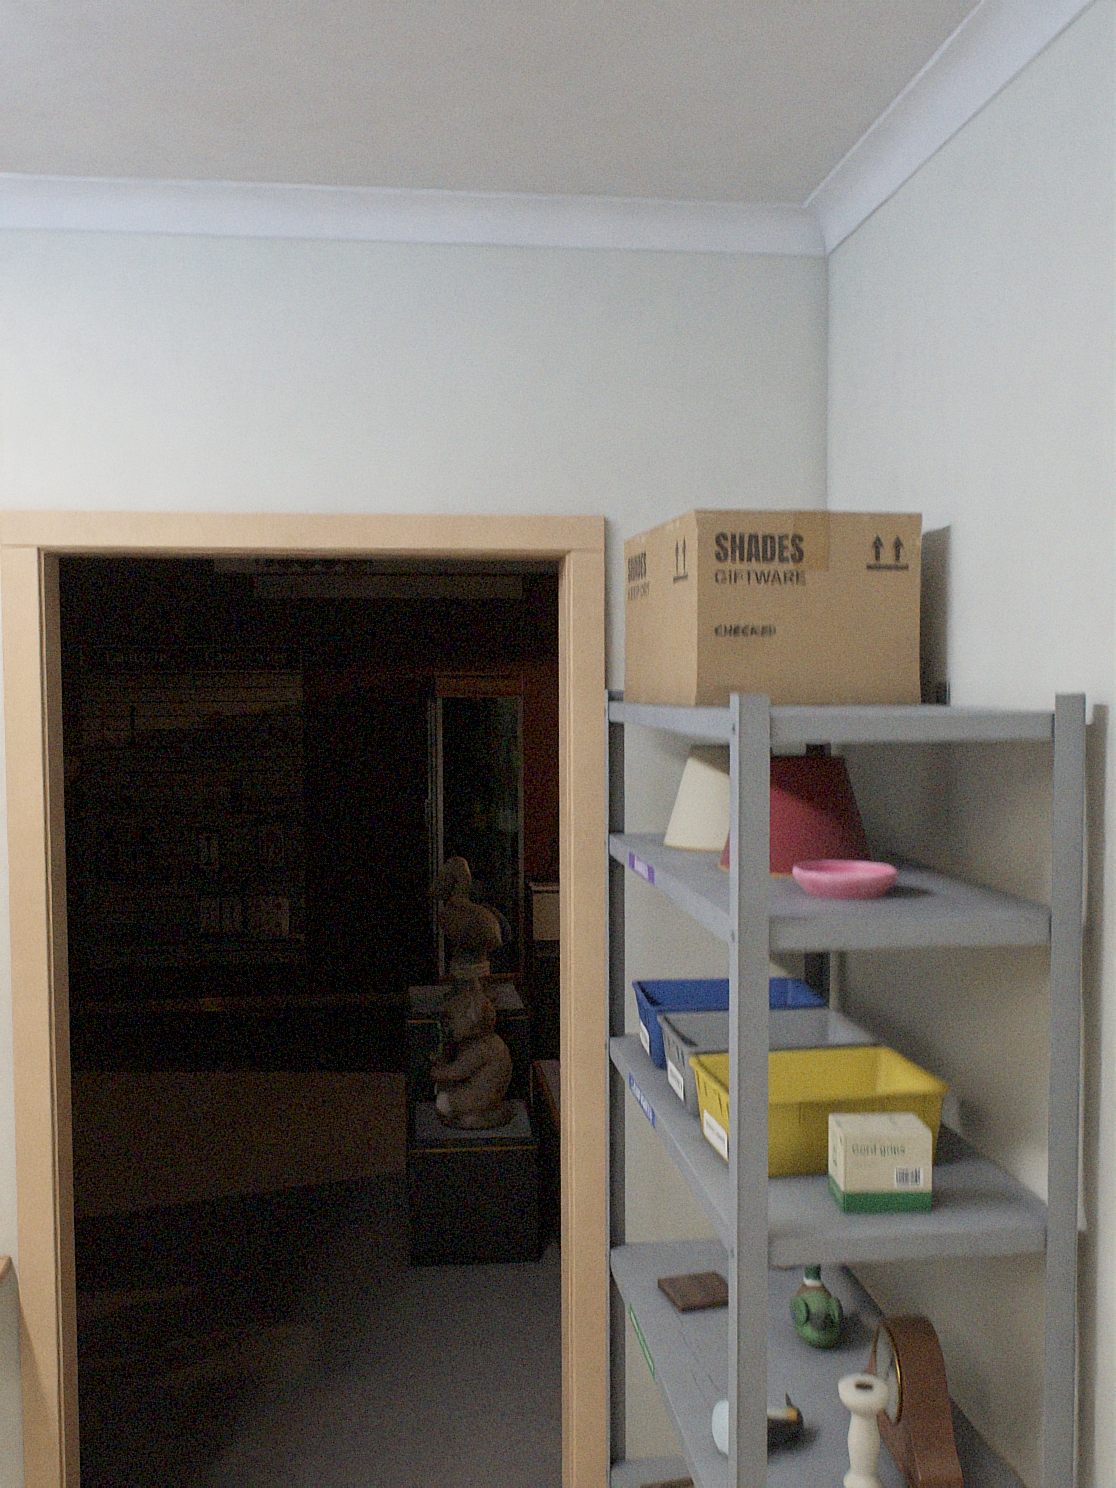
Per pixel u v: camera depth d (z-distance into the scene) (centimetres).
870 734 145.7
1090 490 151.8
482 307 232.9
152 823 767.2
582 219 231.9
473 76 182.4
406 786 784.0
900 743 208.6
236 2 162.2
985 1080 180.2
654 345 236.7
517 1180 436.3
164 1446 333.4
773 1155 165.1
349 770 779.7
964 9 164.7
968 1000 185.2
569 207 229.7
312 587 673.2
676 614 191.4
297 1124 575.6
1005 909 153.6
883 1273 218.2
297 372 229.8
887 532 186.4
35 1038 228.8
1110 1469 149.8
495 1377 365.8
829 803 181.0
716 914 155.1
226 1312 404.2
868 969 223.5
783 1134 164.9
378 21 167.1
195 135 201.6
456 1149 434.0
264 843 752.1
